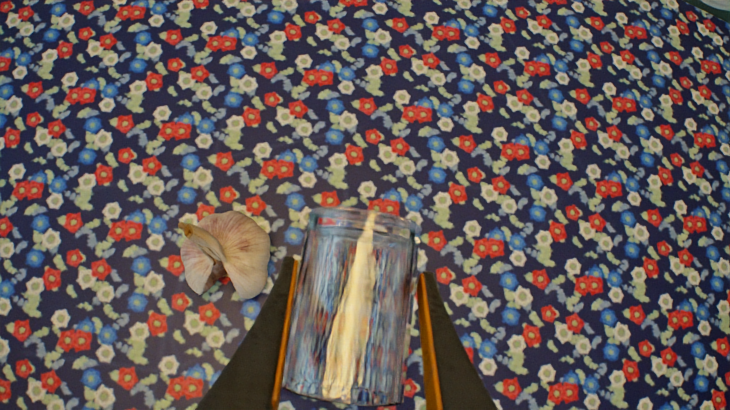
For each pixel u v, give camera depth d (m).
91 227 0.366
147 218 0.373
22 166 0.373
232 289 0.365
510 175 0.413
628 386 0.374
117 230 0.368
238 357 0.151
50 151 0.379
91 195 0.373
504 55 0.445
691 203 0.424
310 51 0.425
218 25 0.424
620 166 0.426
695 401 0.376
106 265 0.360
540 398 0.365
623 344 0.383
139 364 0.344
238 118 0.402
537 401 0.365
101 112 0.392
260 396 0.141
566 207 0.410
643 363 0.380
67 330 0.344
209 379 0.346
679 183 0.428
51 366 0.336
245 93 0.409
